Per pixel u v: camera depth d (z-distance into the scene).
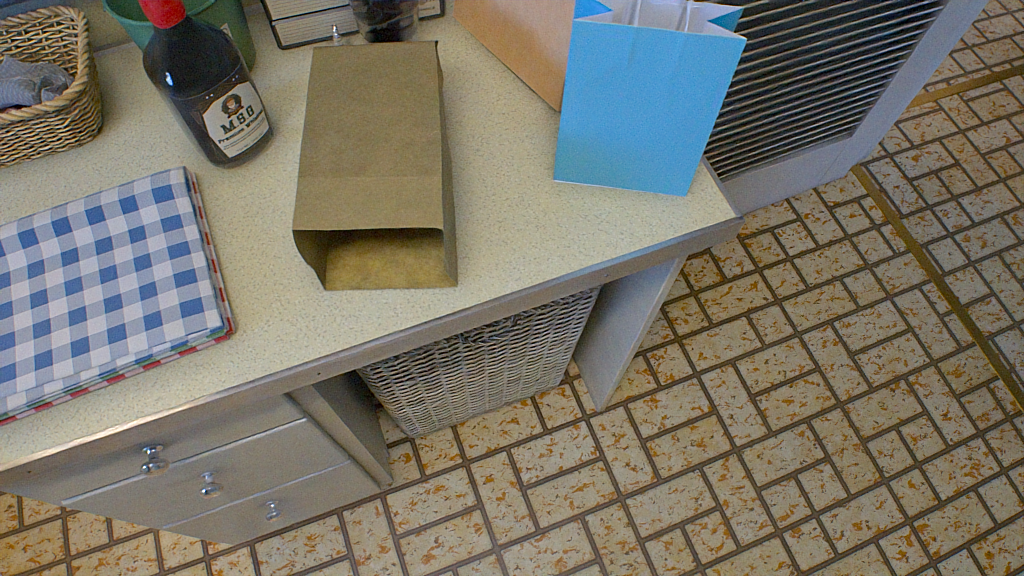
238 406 0.628
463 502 1.432
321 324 0.633
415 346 0.662
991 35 2.178
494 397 1.415
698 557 1.388
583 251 0.677
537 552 1.388
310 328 0.631
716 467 1.479
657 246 0.681
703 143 0.640
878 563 1.386
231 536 1.204
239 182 0.708
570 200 0.706
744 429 1.520
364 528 1.402
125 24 0.656
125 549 1.365
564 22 0.662
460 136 0.743
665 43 0.548
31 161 0.717
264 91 0.770
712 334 1.630
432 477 1.456
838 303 1.678
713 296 1.679
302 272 0.659
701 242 0.708
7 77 0.703
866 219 1.802
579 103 0.617
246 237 0.676
